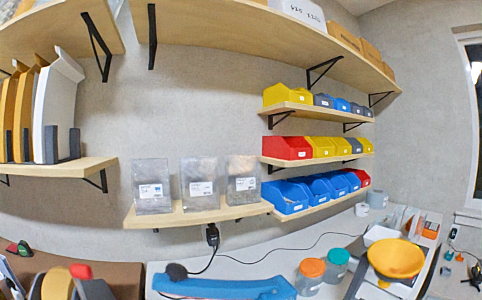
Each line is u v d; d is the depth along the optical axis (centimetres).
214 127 57.0
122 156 44.8
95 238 39.4
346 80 80.4
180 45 50.2
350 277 37.2
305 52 56.1
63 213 33.9
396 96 85.1
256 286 28.2
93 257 38.0
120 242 43.7
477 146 34.6
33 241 23.6
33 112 17.8
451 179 48.6
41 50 19.7
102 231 40.9
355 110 64.0
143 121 47.3
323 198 57.1
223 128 58.3
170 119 50.9
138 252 46.3
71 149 31.6
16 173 13.0
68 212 35.1
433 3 34.3
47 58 24.9
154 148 49.2
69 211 35.3
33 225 25.2
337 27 50.6
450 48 37.8
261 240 67.0
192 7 31.8
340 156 59.3
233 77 58.9
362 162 97.8
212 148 57.0
